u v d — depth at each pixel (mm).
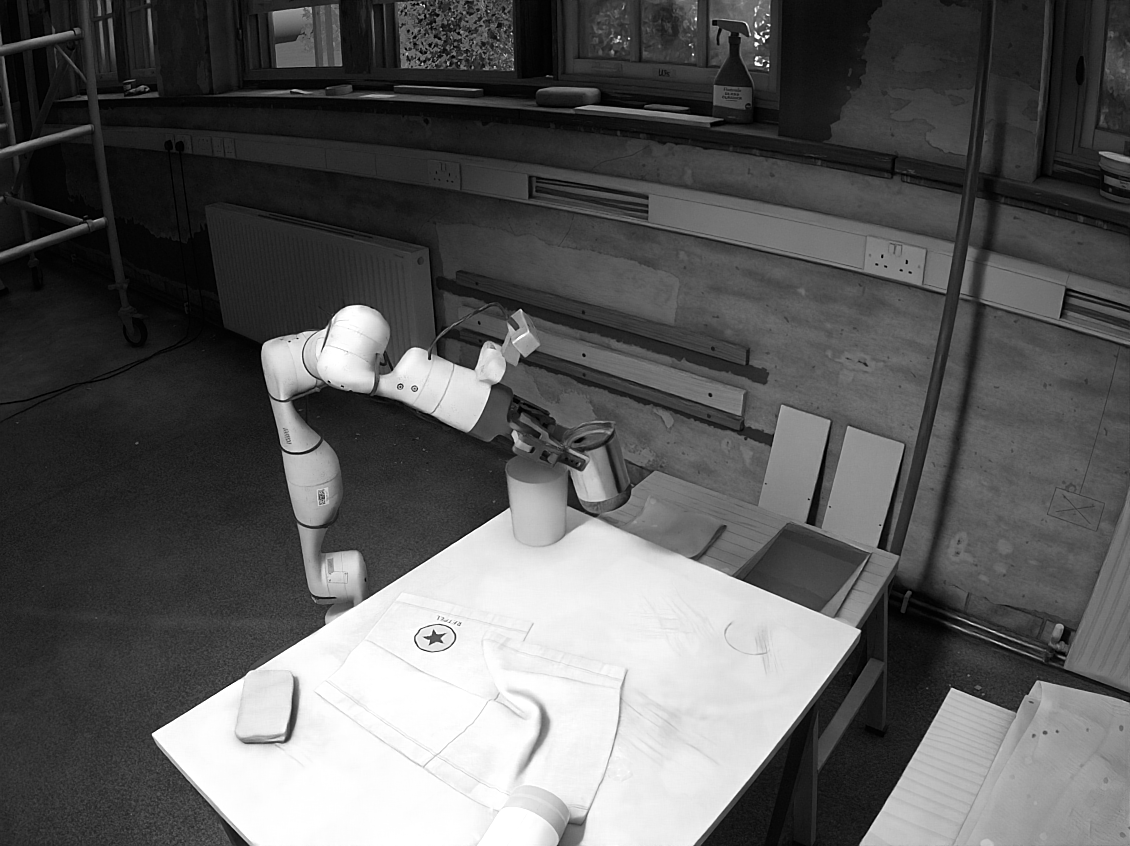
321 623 2267
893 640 2153
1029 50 1509
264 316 3623
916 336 1940
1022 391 1808
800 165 1969
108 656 2099
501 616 1190
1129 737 837
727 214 2094
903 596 2190
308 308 3362
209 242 3966
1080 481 1777
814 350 2137
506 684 1042
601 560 1306
